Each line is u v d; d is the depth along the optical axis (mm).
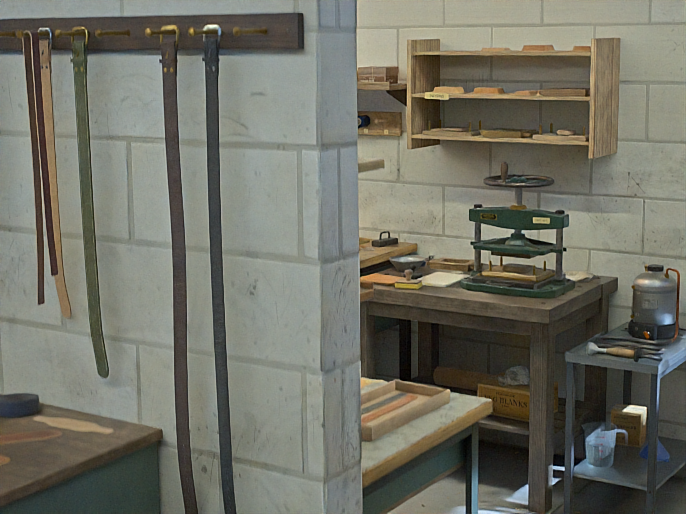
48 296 2892
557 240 4695
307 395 2520
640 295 4751
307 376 2513
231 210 2551
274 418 2577
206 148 2562
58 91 2766
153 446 2746
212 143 2478
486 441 5490
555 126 5070
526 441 5379
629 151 4914
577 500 4797
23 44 2678
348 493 2612
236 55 2479
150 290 2712
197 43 2500
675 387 4967
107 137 2710
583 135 4810
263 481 2622
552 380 4609
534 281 4695
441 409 3121
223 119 2523
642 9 4794
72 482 2545
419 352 5480
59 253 2793
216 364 2572
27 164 2859
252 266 2545
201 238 2608
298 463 2561
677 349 4589
